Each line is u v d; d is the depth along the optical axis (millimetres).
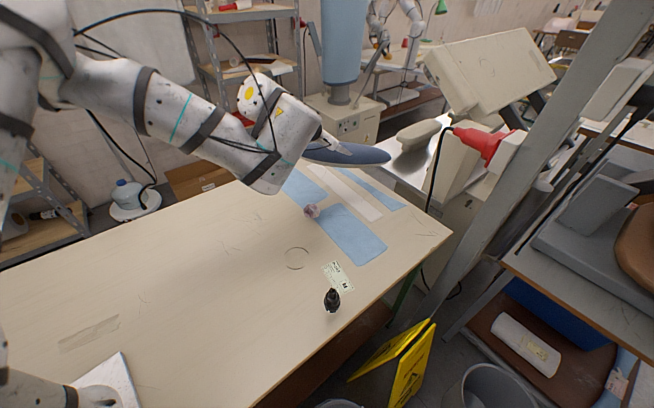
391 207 914
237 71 1767
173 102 418
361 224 850
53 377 522
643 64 419
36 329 590
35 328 591
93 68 379
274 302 647
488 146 632
